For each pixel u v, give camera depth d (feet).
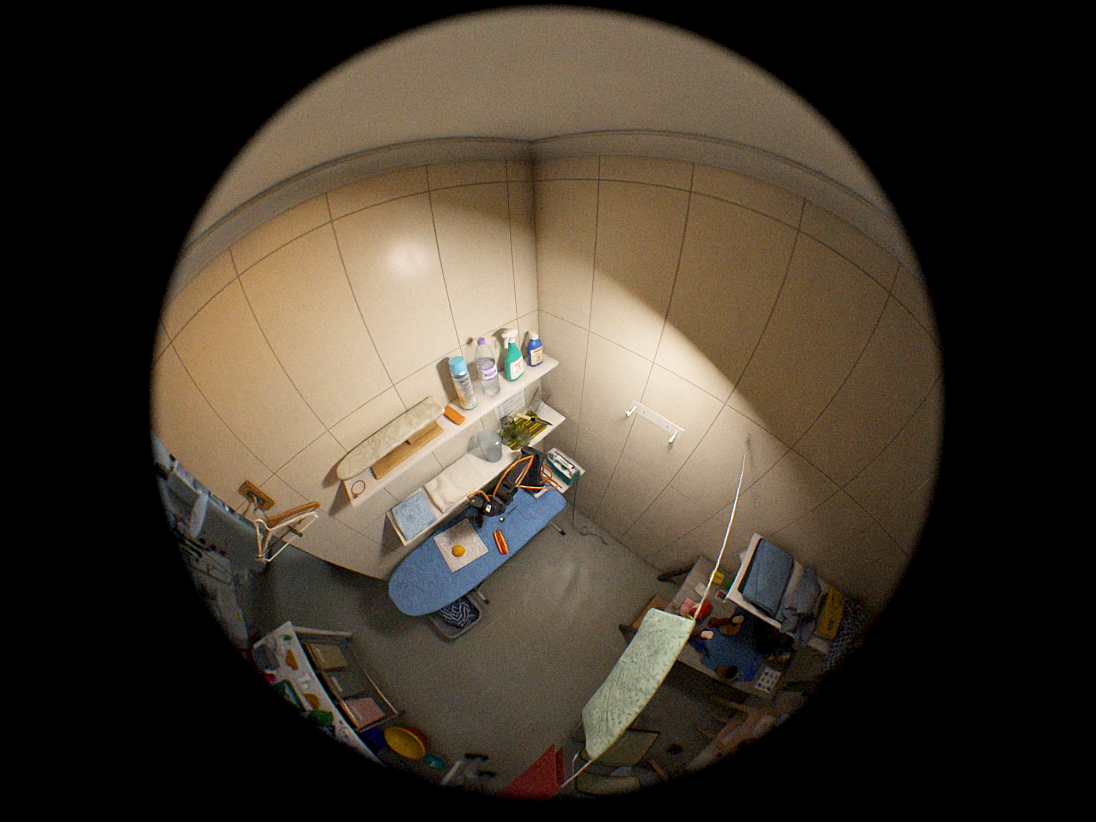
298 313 1.445
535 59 0.336
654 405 3.232
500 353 3.783
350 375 2.184
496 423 4.607
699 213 1.545
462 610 4.856
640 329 2.771
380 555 3.782
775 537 2.462
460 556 3.863
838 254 0.787
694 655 2.543
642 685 1.128
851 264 0.723
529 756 1.802
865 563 1.006
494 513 3.161
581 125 1.273
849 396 1.177
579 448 5.316
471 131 1.272
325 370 1.923
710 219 1.510
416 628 4.604
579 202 2.278
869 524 1.042
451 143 1.414
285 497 1.895
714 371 2.332
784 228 1.064
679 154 1.245
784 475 2.091
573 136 1.576
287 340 1.457
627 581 5.793
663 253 2.043
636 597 5.427
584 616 5.170
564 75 0.476
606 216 2.194
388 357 2.462
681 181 1.448
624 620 4.985
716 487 3.051
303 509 1.929
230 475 1.159
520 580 5.940
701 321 2.163
